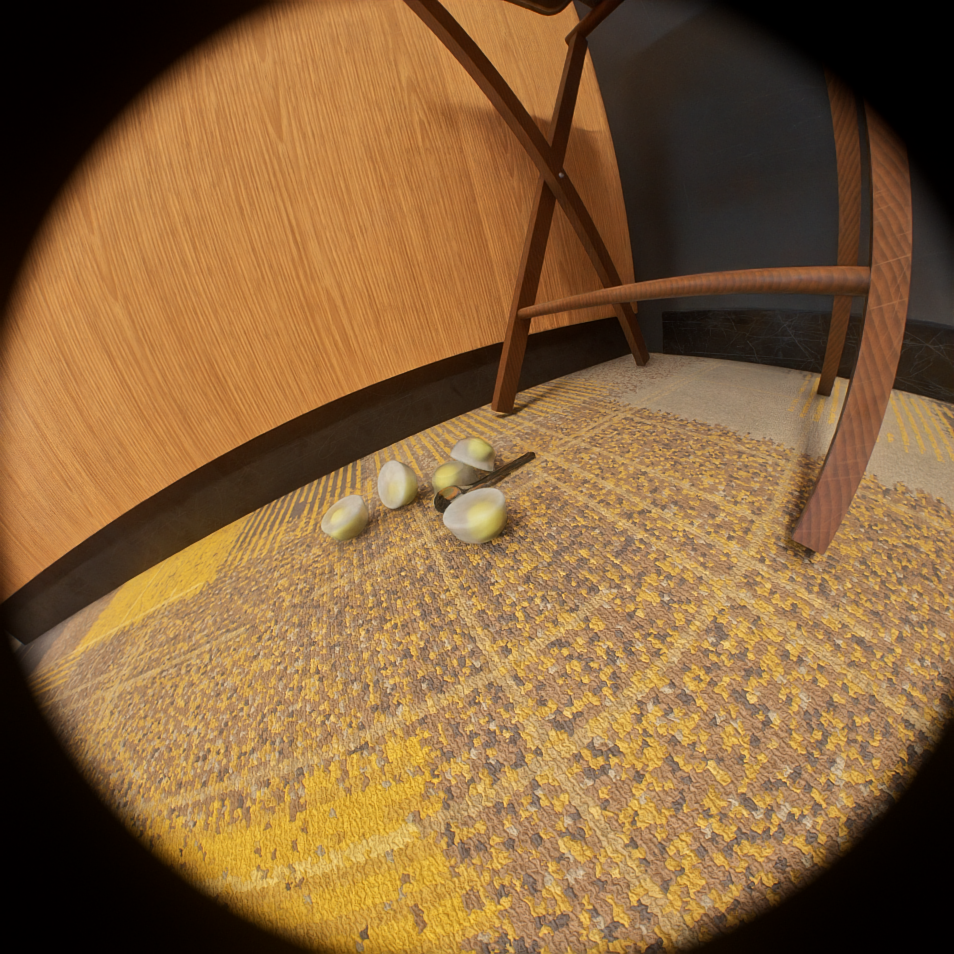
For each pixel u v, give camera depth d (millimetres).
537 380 586
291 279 289
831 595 87
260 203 220
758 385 339
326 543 253
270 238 250
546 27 213
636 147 380
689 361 531
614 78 290
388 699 113
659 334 628
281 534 291
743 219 316
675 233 446
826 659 67
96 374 171
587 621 133
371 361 398
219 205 192
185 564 276
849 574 89
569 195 317
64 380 139
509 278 453
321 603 182
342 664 134
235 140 157
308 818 59
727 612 109
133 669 118
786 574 110
